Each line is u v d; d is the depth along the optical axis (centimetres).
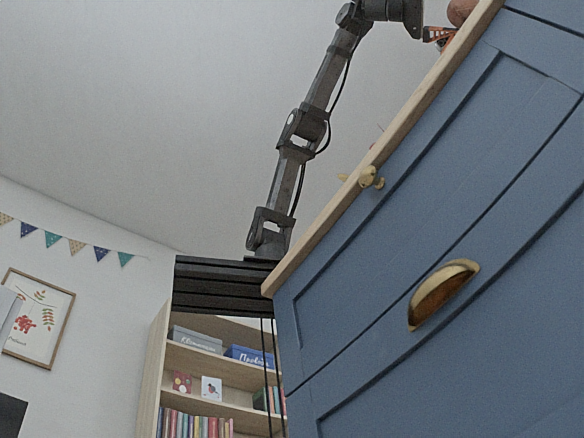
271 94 245.4
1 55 223.7
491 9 47.6
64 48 224.6
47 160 262.4
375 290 48.9
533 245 32.6
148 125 252.7
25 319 196.3
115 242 278.8
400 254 47.7
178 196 281.1
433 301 39.6
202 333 241.6
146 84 238.9
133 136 256.2
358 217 59.1
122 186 275.2
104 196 278.9
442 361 36.2
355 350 47.1
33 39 220.4
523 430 25.6
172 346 203.6
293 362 57.4
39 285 217.6
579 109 32.1
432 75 53.5
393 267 47.8
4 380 165.7
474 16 49.3
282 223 91.4
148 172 270.3
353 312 50.8
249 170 272.4
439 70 52.4
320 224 65.0
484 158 41.5
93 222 282.3
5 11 210.4
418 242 45.8
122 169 268.3
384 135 58.7
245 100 246.8
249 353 226.8
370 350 44.9
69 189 274.9
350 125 257.9
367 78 241.8
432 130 51.6
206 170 271.2
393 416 38.0
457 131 48.2
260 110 250.5
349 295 54.3
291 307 64.9
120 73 234.5
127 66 232.6
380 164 59.4
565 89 34.3
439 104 52.3
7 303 75.5
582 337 25.0
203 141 260.0
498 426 27.7
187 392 190.0
